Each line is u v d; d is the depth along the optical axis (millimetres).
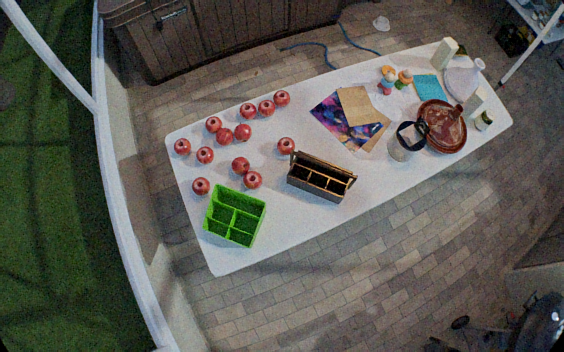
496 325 1544
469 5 2777
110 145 1594
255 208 1171
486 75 2346
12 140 2131
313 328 1647
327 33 2454
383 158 1243
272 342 1617
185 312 1607
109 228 1856
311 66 2315
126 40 1700
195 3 1700
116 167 1544
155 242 1716
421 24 2552
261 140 1275
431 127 1213
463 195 1928
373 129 1286
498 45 2533
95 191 1941
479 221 1853
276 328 1651
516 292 1530
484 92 1134
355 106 1323
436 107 1229
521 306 1466
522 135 2113
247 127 1218
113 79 2023
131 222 1477
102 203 1921
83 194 1943
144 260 1420
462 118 1257
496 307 1600
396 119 1310
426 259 1779
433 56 1390
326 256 1810
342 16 2544
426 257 1784
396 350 1563
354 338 1613
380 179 1210
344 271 1774
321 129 1291
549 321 794
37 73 2450
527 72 2416
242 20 2036
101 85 1759
